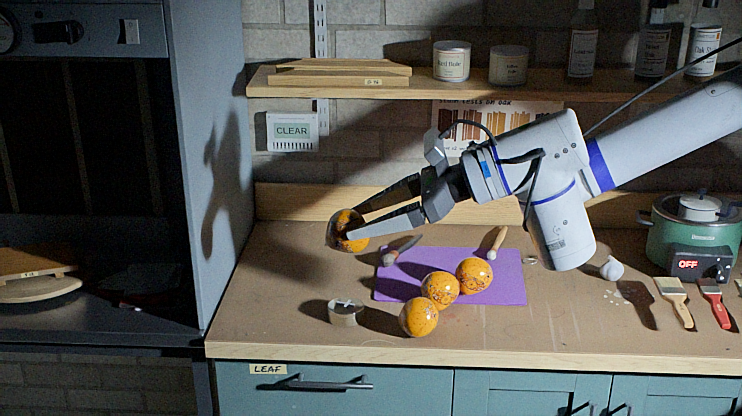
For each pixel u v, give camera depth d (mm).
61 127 2147
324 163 2339
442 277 1947
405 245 2216
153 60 2068
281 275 2137
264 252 2241
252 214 2377
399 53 2186
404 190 1690
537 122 1562
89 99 2108
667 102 1671
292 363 1952
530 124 1567
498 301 2014
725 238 2057
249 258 2214
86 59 2031
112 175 2181
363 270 2156
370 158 2324
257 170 2362
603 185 1718
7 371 2742
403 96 2035
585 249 1640
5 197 2224
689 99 1646
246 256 2223
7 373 2746
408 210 1597
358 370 1949
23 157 2178
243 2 2153
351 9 2143
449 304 1976
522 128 1568
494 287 2070
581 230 1625
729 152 2250
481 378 1937
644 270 2146
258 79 2103
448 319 1958
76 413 2803
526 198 1601
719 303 1907
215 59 1925
